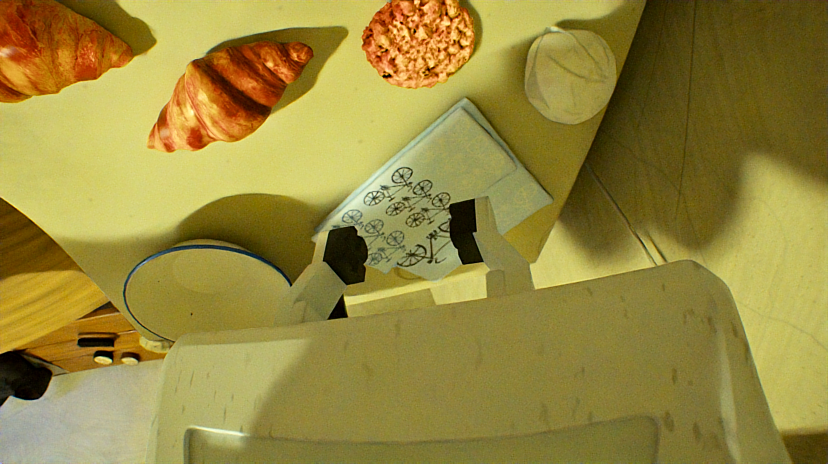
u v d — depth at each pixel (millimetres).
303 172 328
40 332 496
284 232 374
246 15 214
